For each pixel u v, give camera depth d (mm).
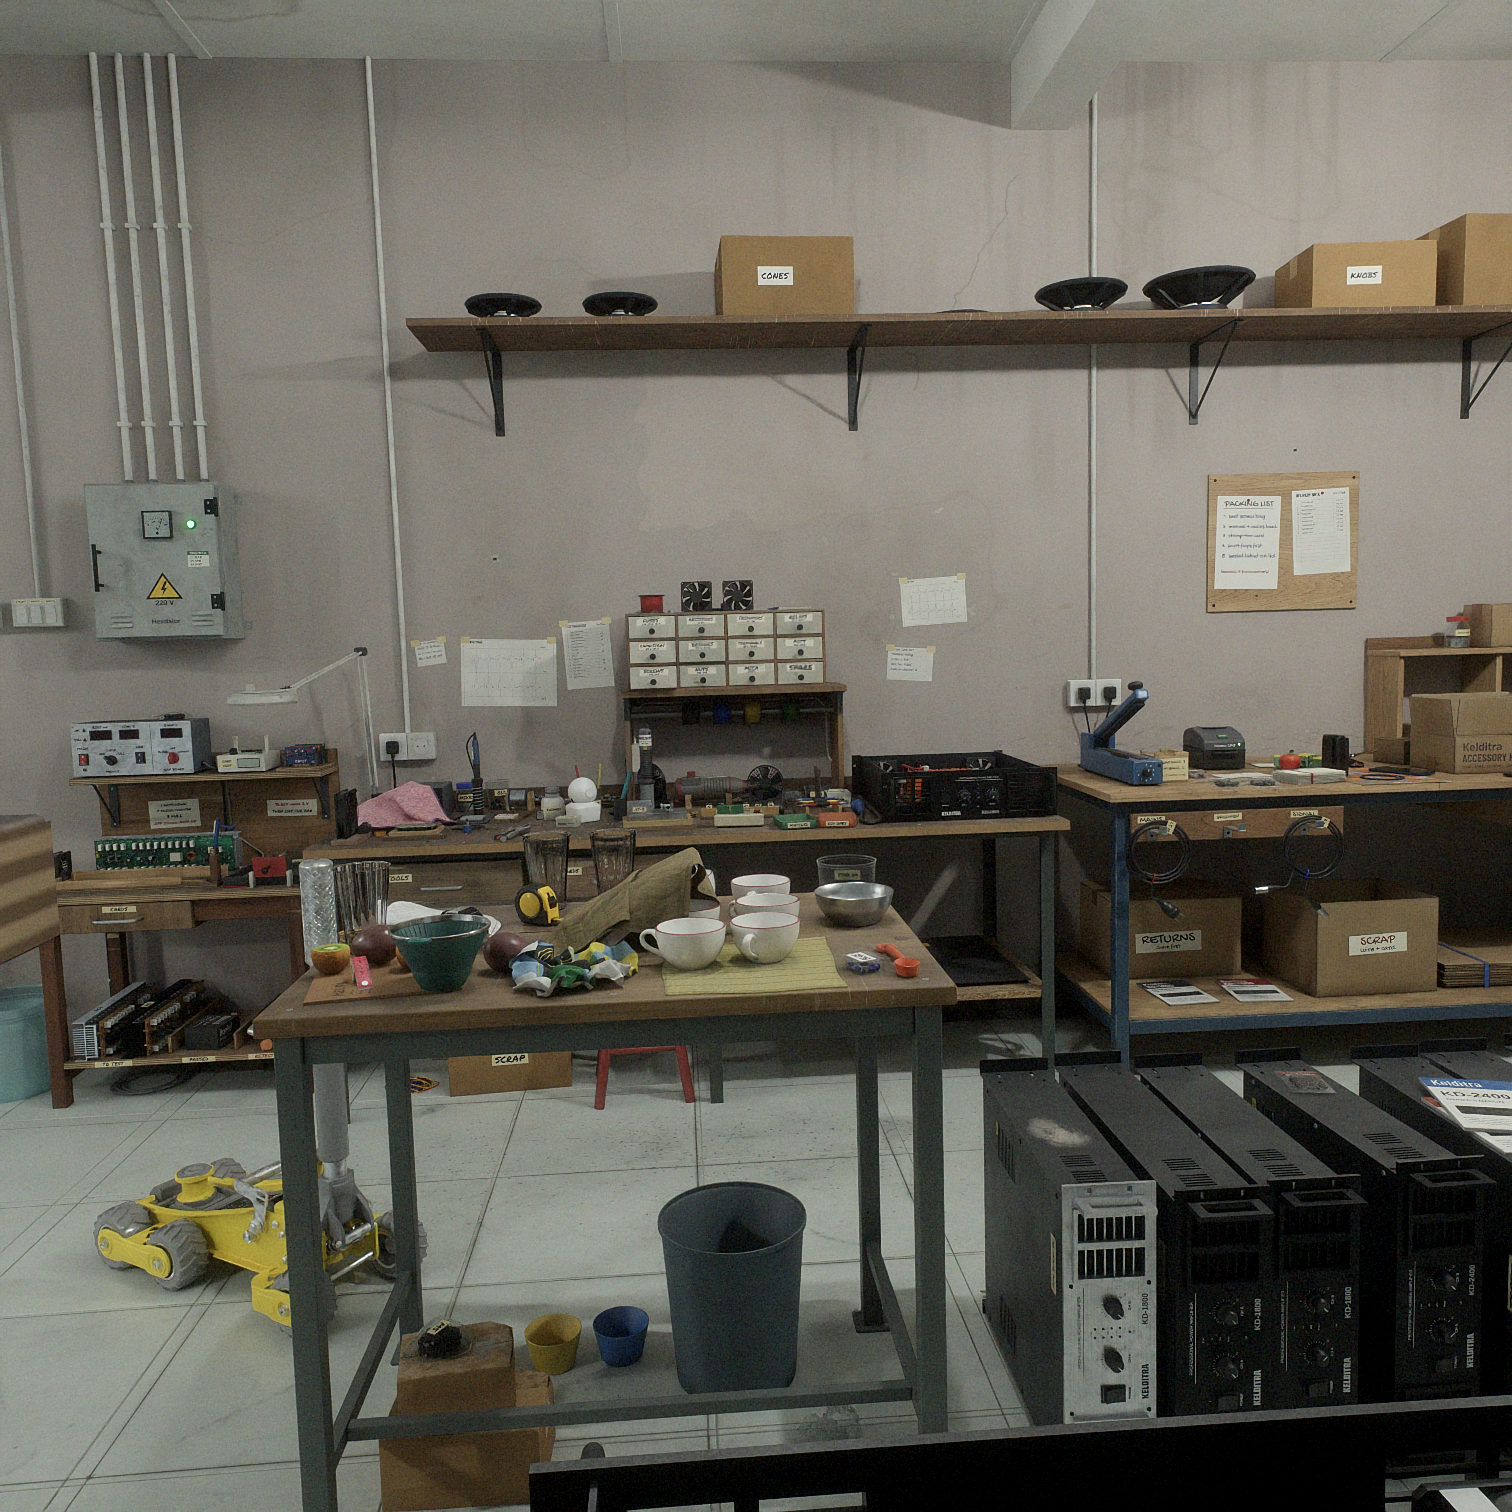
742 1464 497
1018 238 3904
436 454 3843
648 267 3833
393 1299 2107
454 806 3920
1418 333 3925
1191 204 3933
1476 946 3769
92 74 3642
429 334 3568
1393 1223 1819
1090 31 3250
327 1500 1655
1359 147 3953
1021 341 3858
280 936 3956
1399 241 3659
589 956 1764
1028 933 4133
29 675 3822
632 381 3863
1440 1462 1852
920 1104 1660
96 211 3704
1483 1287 1915
